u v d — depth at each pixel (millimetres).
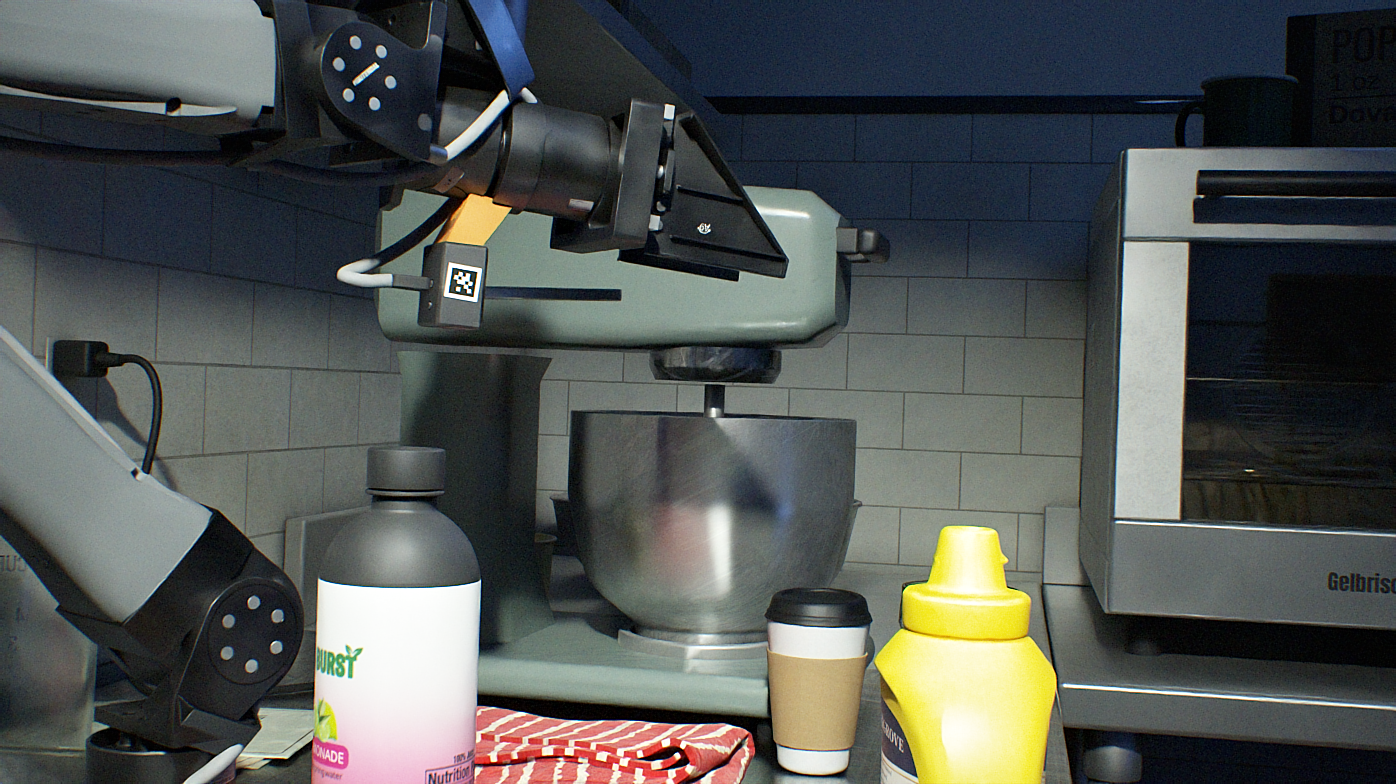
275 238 1369
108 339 1121
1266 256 1767
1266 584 1327
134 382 1156
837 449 1088
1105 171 1945
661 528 1049
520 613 1154
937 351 1982
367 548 486
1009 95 1968
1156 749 1925
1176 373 1343
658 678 1029
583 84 1685
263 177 1343
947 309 1980
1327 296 1754
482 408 1139
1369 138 1479
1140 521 1348
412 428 1151
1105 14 1947
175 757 626
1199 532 1338
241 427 1320
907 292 1990
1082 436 1946
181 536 624
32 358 644
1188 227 1342
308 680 1157
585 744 856
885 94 1999
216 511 638
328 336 1482
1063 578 1927
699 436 1041
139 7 610
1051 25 1960
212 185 1259
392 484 495
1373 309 1745
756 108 2027
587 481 1086
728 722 1062
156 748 642
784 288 1076
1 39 569
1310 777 1889
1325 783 1886
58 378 1061
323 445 1479
